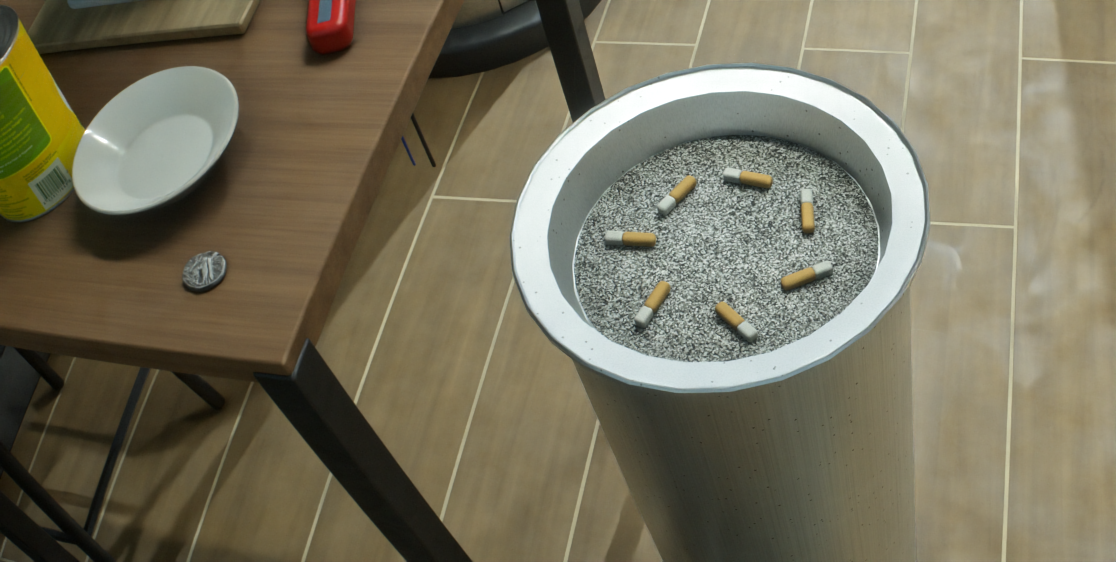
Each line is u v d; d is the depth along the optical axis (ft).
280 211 1.944
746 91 2.651
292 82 2.140
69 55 2.220
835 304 2.427
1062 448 4.296
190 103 2.058
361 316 4.660
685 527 2.790
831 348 2.228
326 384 1.880
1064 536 4.084
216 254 1.873
